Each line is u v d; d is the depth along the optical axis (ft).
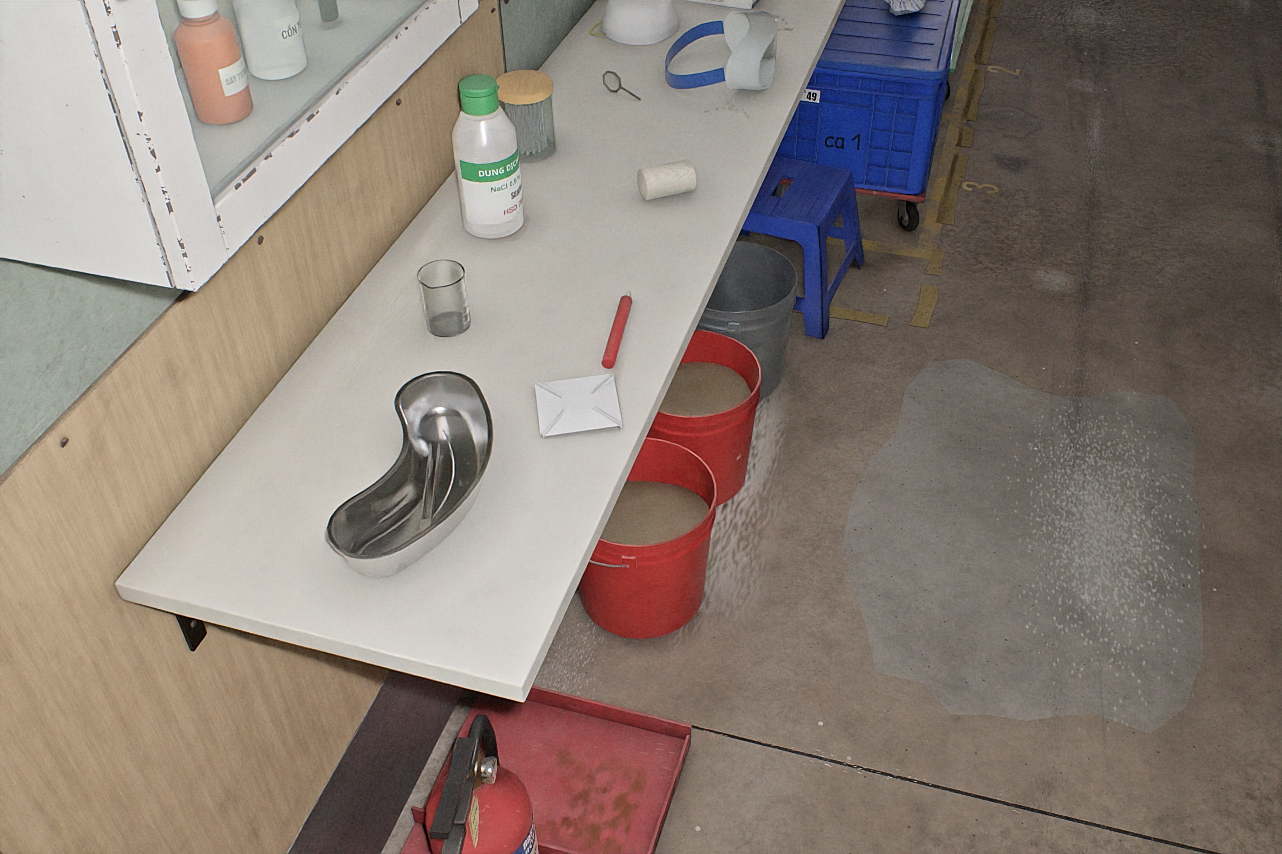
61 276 3.013
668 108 5.489
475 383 3.849
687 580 6.664
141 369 3.385
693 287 4.454
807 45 5.956
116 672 3.529
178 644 3.812
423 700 5.928
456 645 3.253
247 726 4.324
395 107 4.523
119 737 3.600
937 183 10.526
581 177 5.049
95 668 3.431
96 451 3.265
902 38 9.441
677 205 4.875
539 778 6.199
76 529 3.245
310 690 4.747
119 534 3.426
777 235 8.657
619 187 4.985
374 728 5.417
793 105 5.516
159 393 3.484
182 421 3.616
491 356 4.172
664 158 5.155
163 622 3.712
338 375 4.109
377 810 5.625
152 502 3.547
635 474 7.066
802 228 8.554
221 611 3.356
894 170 9.534
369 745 5.398
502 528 3.570
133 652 3.591
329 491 3.696
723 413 7.064
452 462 3.778
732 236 4.717
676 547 6.369
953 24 9.530
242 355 3.858
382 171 4.521
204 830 4.168
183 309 3.518
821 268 8.656
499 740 6.371
